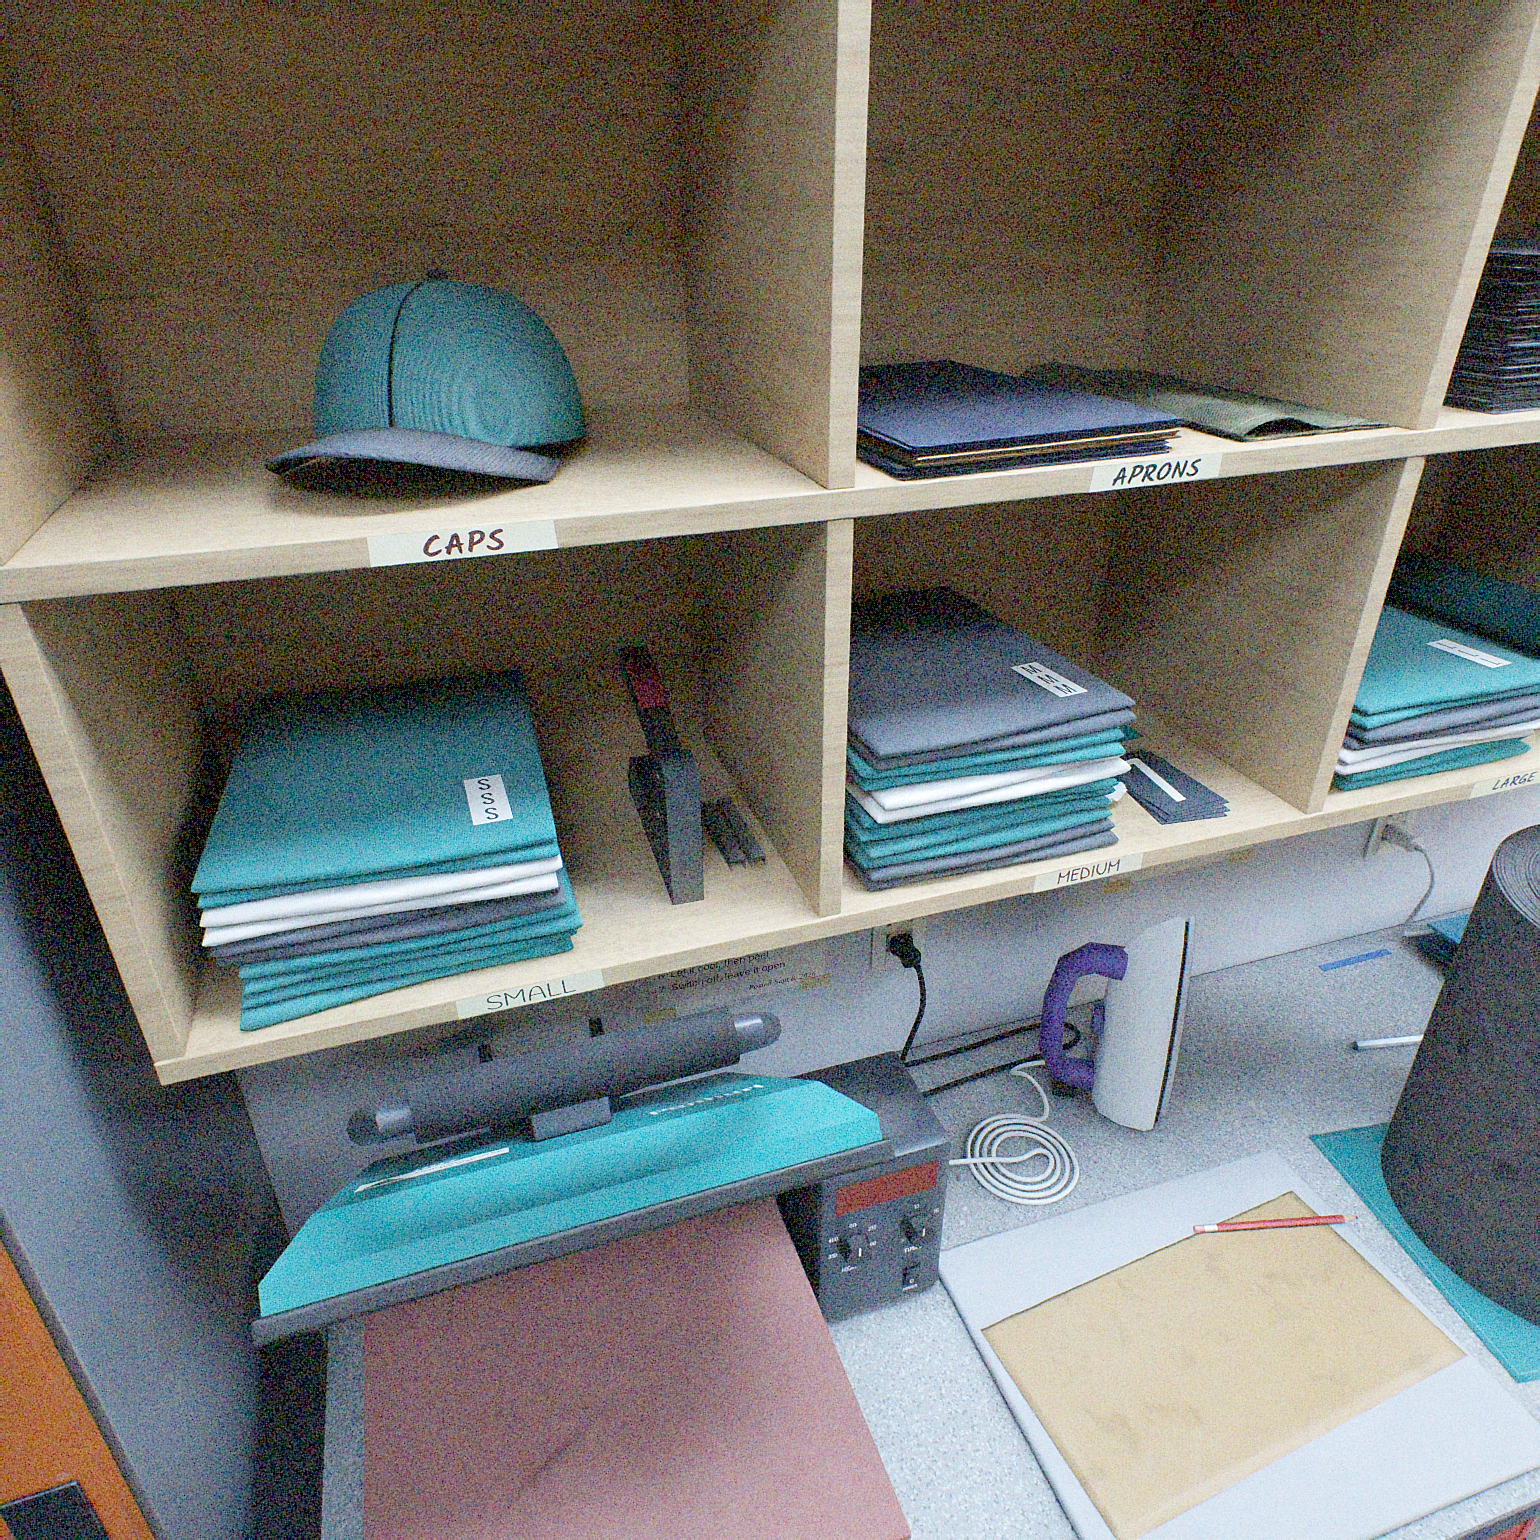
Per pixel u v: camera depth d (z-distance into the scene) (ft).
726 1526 2.557
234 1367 2.974
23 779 2.201
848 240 1.874
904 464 2.163
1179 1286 3.465
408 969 2.341
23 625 1.740
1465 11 2.230
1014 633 3.071
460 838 2.262
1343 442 2.415
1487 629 3.606
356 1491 2.997
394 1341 2.972
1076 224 3.071
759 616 2.643
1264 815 2.977
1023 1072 4.250
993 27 2.765
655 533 1.997
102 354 2.477
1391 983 4.820
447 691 2.927
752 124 2.147
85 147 2.304
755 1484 2.636
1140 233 3.146
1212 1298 3.425
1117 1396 3.156
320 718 2.787
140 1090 2.578
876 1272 3.336
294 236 2.490
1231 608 3.118
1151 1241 3.615
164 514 1.961
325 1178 3.822
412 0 2.365
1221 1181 3.829
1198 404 2.573
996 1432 3.112
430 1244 1.998
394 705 2.855
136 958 2.063
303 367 2.615
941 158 2.869
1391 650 3.289
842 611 2.209
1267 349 2.844
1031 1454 3.059
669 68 2.575
